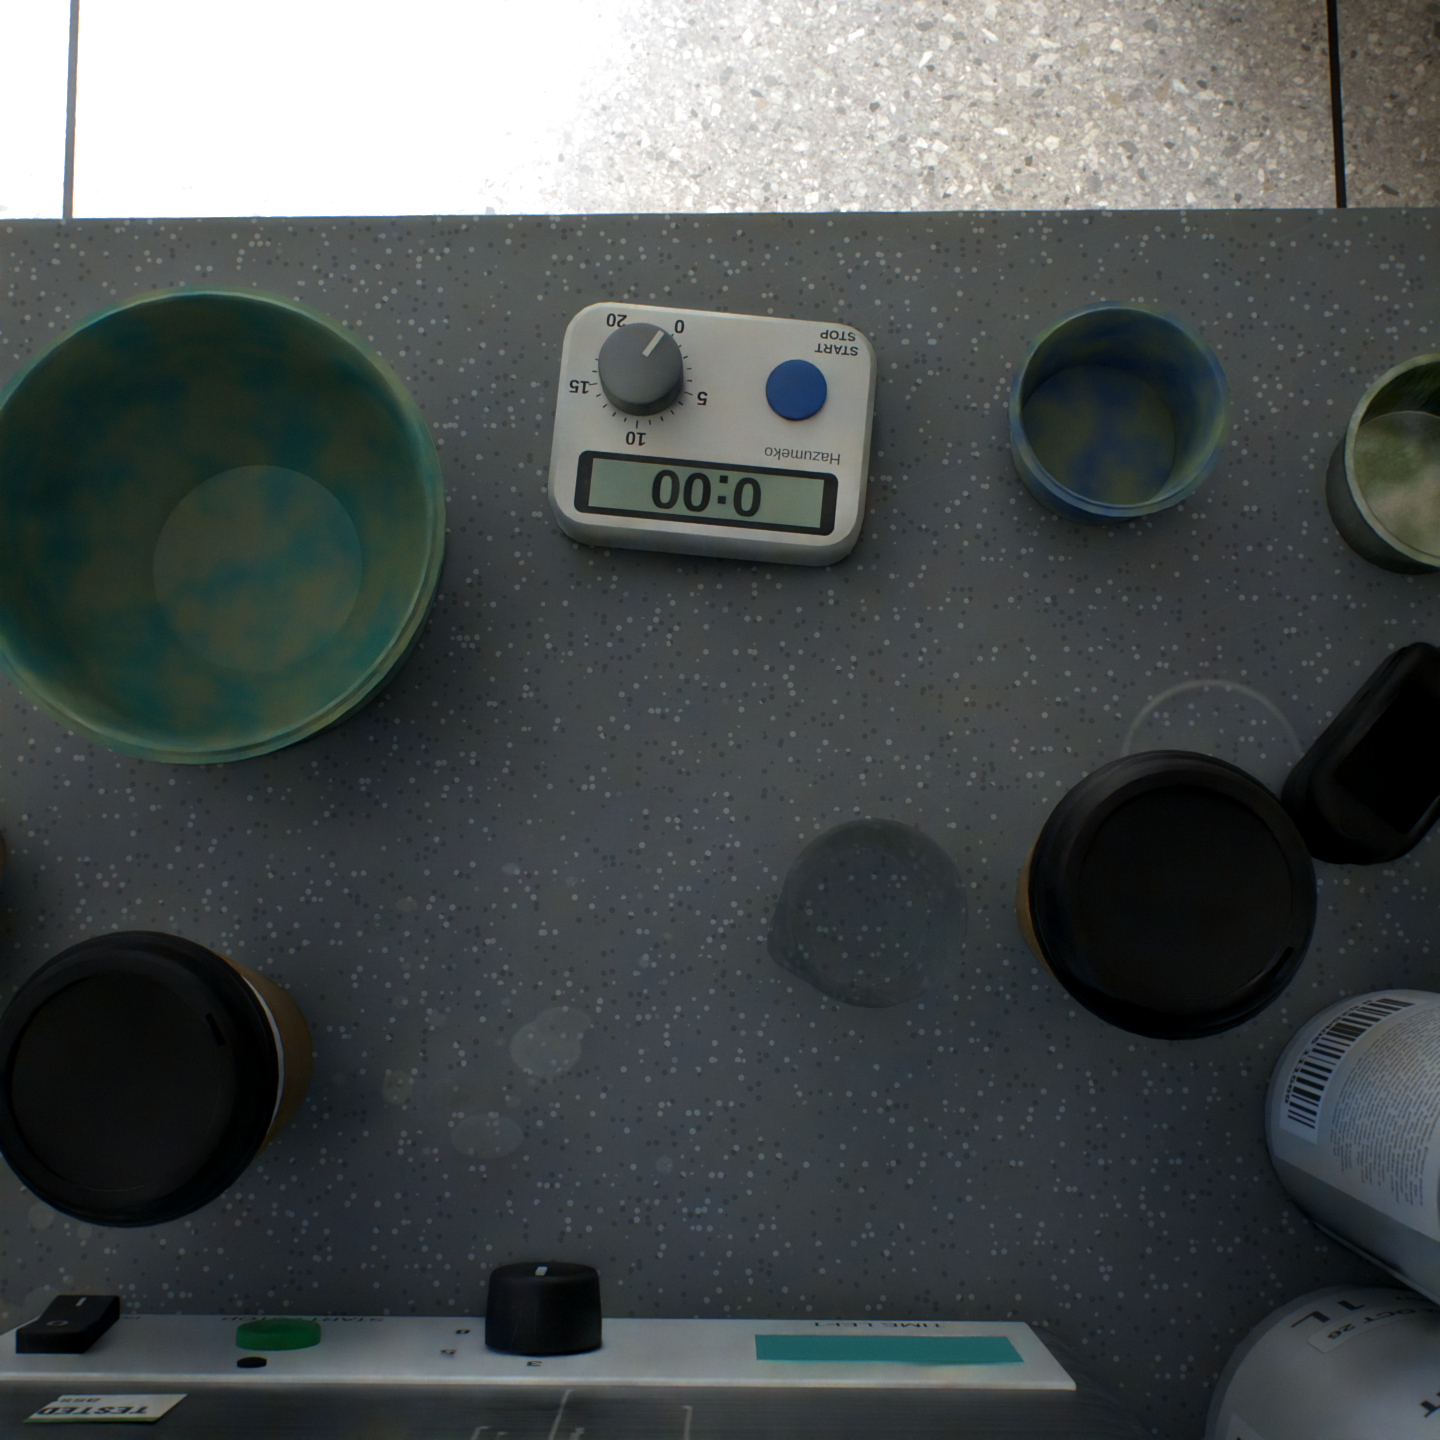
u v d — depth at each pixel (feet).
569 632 1.784
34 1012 1.394
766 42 4.965
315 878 1.756
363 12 4.974
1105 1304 1.711
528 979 1.745
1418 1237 1.331
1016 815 1.764
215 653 1.771
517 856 1.759
